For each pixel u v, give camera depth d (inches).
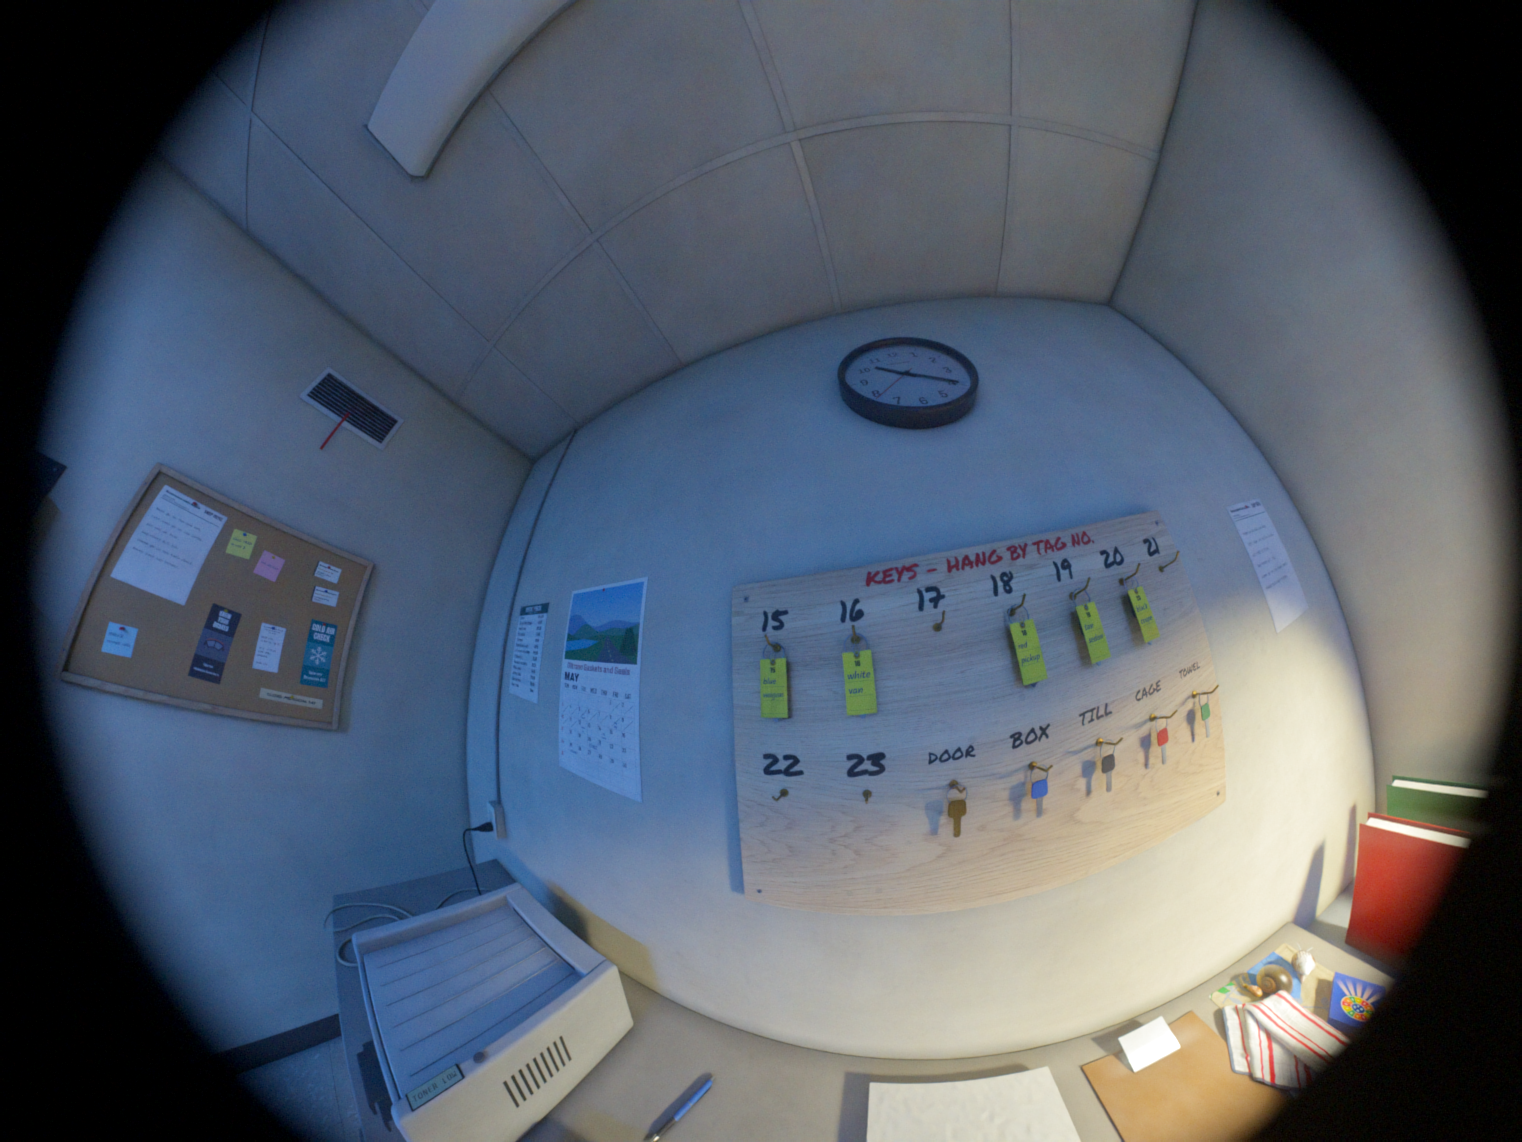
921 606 12.54
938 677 11.06
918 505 15.20
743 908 8.95
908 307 24.11
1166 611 6.58
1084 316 15.37
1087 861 4.04
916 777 9.58
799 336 27.28
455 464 28.51
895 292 23.92
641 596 19.54
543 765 16.96
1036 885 4.69
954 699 10.40
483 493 34.23
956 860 7.04
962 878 6.46
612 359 30.46
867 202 14.27
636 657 17.69
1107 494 10.58
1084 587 8.67
